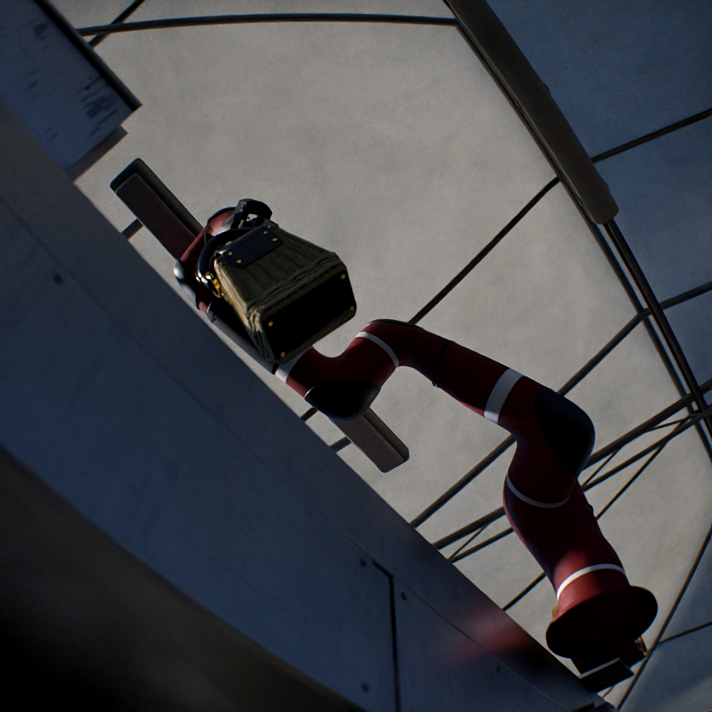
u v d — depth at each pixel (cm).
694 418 229.2
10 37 71.8
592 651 112.0
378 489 284.9
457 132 244.3
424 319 258.9
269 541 65.5
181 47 211.4
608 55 221.3
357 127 231.7
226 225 132.4
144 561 49.0
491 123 248.4
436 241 251.7
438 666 78.7
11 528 67.5
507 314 273.3
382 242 244.5
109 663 81.1
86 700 87.5
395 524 92.1
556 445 119.3
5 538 68.4
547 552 122.6
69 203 66.9
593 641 110.1
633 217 266.2
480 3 159.2
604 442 312.4
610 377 303.6
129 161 212.1
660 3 199.2
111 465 52.6
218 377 74.7
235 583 57.4
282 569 64.5
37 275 56.7
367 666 66.3
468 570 309.1
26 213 59.5
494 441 296.0
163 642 77.7
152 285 73.1
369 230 241.5
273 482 72.4
